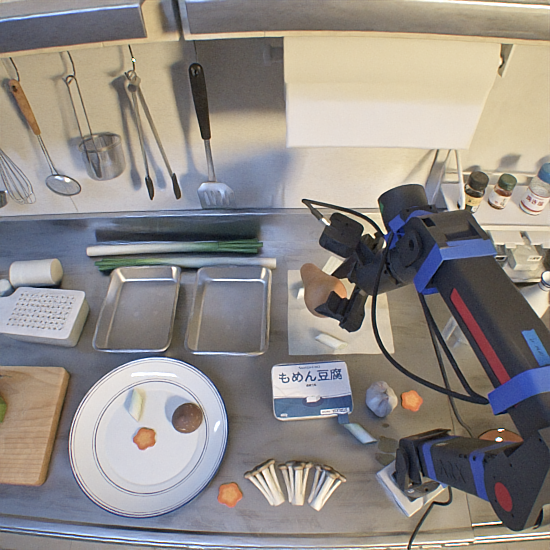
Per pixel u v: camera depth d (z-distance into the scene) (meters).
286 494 0.631
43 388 0.725
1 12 0.245
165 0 0.263
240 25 0.248
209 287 0.887
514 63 0.615
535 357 0.296
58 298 0.817
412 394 0.721
